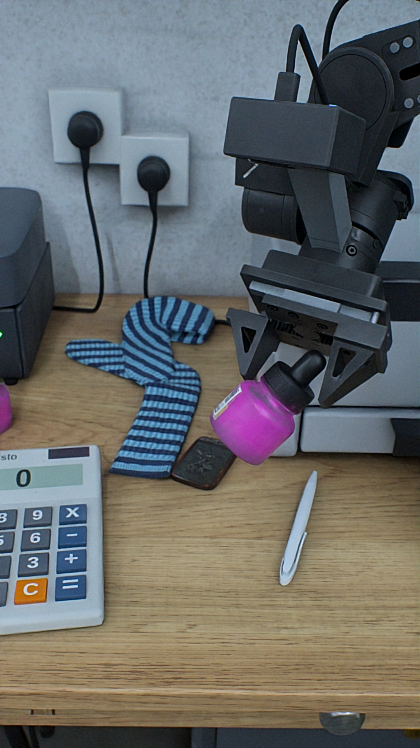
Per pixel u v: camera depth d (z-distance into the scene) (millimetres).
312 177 435
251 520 603
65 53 836
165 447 679
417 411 647
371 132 453
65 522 568
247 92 859
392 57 438
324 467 667
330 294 471
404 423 635
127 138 850
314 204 457
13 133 883
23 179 912
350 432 650
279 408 475
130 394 768
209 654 487
